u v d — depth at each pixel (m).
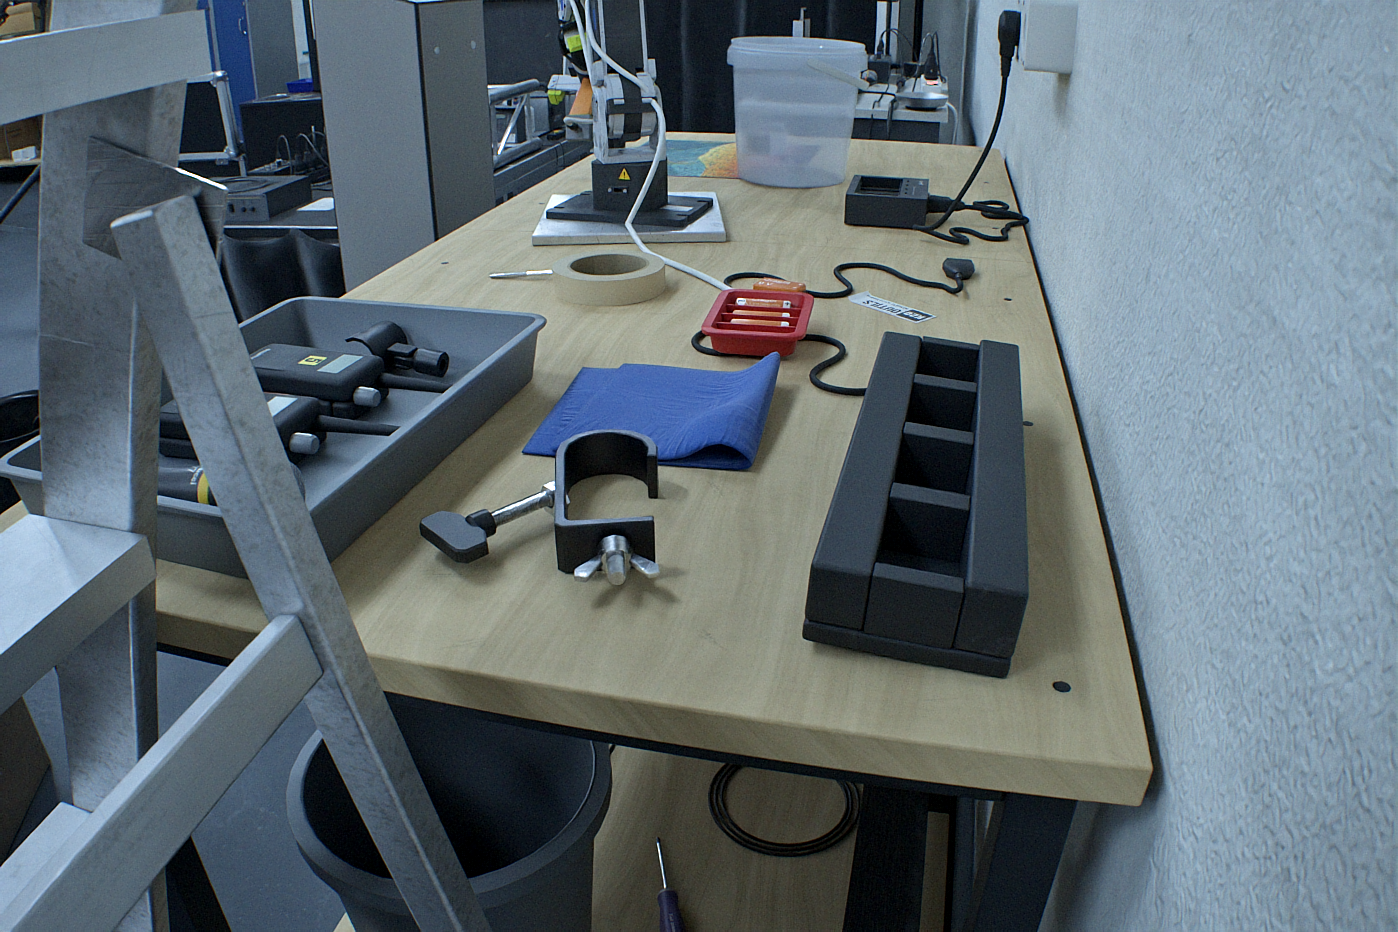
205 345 0.342
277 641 0.374
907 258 1.102
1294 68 0.324
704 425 0.665
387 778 0.423
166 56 0.298
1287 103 0.332
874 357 0.831
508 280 1.039
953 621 0.454
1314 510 0.291
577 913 0.844
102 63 0.272
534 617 0.512
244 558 0.382
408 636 0.497
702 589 0.533
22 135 6.964
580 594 0.530
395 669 0.485
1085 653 0.477
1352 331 0.271
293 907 1.266
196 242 0.339
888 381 0.655
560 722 0.473
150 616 0.476
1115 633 0.490
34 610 0.377
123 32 0.278
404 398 0.758
